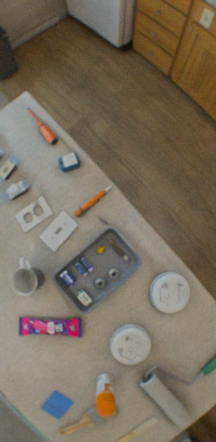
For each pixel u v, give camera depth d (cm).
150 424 64.9
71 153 74.6
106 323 70.9
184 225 167.3
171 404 61.5
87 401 66.9
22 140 80.1
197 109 181.5
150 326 70.7
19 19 169.4
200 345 69.5
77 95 183.6
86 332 70.5
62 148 79.5
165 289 68.7
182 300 68.1
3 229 75.4
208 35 116.5
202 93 159.2
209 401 66.2
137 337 66.5
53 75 187.2
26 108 82.1
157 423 65.3
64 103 182.5
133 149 176.0
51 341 70.1
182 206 169.3
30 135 80.3
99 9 153.6
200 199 170.1
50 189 77.3
